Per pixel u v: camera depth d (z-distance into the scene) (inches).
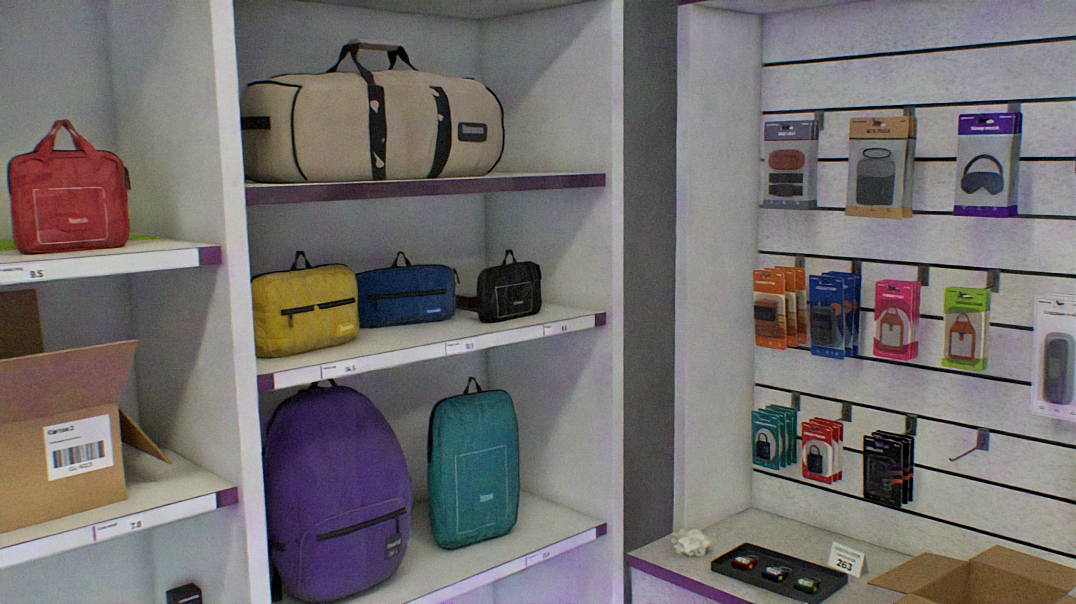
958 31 78.41
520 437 95.59
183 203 63.14
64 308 69.45
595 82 82.42
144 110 66.02
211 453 64.75
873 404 88.03
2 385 51.60
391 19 85.71
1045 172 74.86
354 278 72.58
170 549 72.60
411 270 79.32
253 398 61.48
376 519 72.65
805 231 91.02
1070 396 71.00
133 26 65.65
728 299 92.83
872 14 83.58
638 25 103.83
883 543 89.00
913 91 81.75
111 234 58.19
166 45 62.08
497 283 79.74
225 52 57.74
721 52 87.89
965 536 83.15
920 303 83.58
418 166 71.43
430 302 79.66
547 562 94.88
